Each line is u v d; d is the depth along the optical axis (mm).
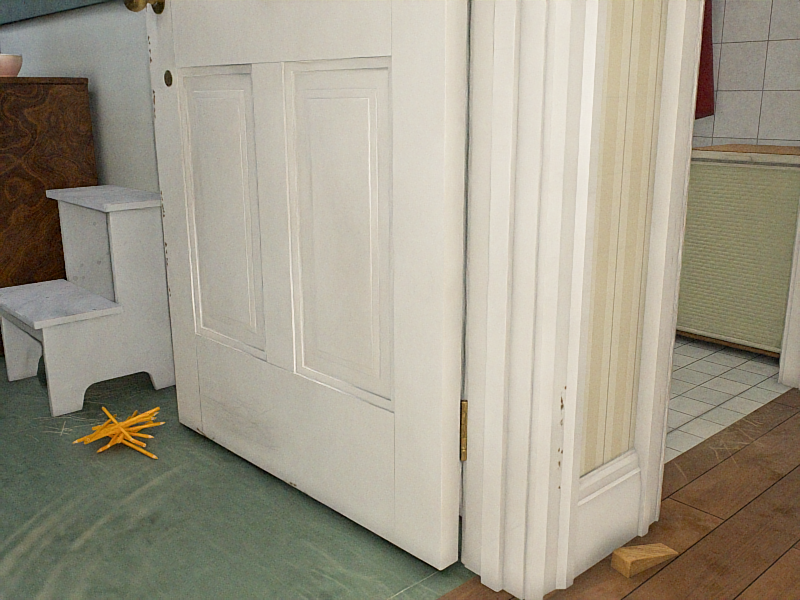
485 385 1154
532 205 1047
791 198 2112
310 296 1387
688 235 2354
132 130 2224
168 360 2063
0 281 2280
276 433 1529
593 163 1060
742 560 1293
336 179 1270
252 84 1378
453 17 1047
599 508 1261
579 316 1108
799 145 2426
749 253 2223
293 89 1313
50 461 1658
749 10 2466
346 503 1402
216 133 1501
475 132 1099
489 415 1158
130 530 1394
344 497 1403
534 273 1065
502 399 1133
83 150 2369
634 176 1185
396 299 1208
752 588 1220
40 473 1606
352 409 1339
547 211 1038
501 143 1051
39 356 2163
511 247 1080
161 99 1615
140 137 2194
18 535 1380
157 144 1661
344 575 1259
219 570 1275
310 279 1377
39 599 1204
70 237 2160
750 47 2483
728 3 2510
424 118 1097
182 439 1760
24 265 2316
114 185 2231
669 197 1213
